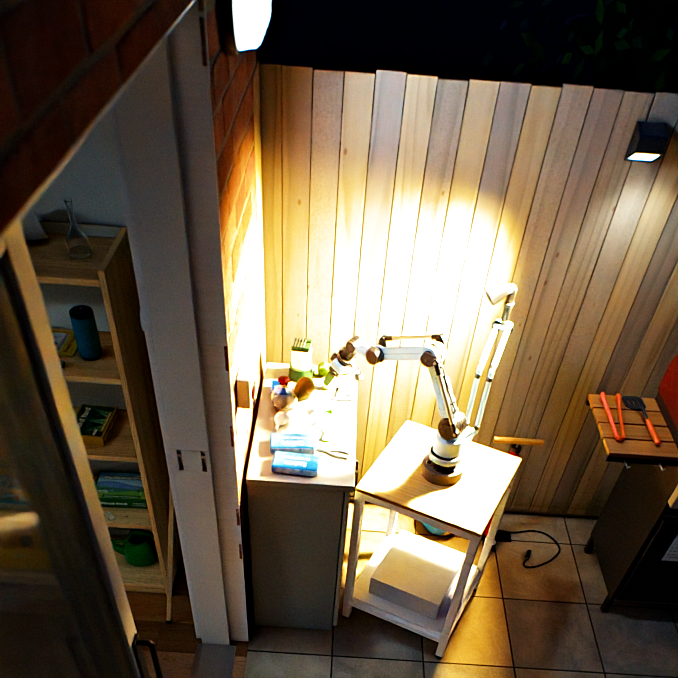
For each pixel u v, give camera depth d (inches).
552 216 95.66
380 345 94.22
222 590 103.90
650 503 107.93
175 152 58.37
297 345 103.10
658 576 114.27
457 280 103.15
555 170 91.23
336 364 98.67
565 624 121.89
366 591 116.48
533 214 95.56
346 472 93.88
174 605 120.12
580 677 114.72
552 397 118.14
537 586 127.37
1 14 22.46
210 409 79.87
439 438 93.88
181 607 119.92
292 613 115.07
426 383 117.06
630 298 104.15
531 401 118.99
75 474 40.97
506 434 124.59
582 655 117.68
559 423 122.22
